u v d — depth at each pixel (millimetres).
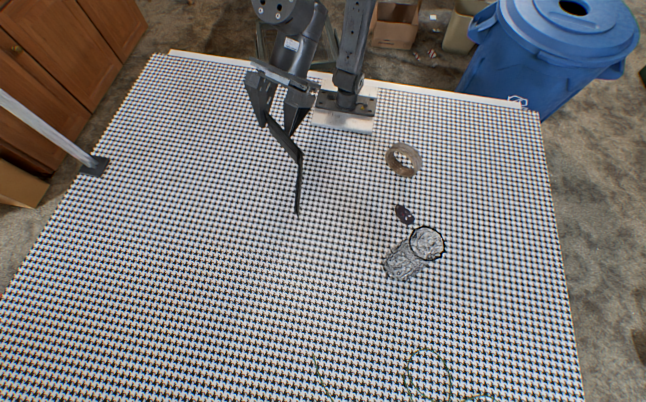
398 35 2030
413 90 945
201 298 661
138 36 1996
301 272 690
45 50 1427
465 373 610
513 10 1204
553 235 743
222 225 735
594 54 1114
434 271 698
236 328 636
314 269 694
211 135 850
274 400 583
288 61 412
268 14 333
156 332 630
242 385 592
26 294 656
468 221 754
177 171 797
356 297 669
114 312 644
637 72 2108
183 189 774
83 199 756
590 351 1335
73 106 1610
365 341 631
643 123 1908
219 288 671
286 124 468
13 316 637
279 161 818
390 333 639
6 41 1259
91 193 764
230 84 935
